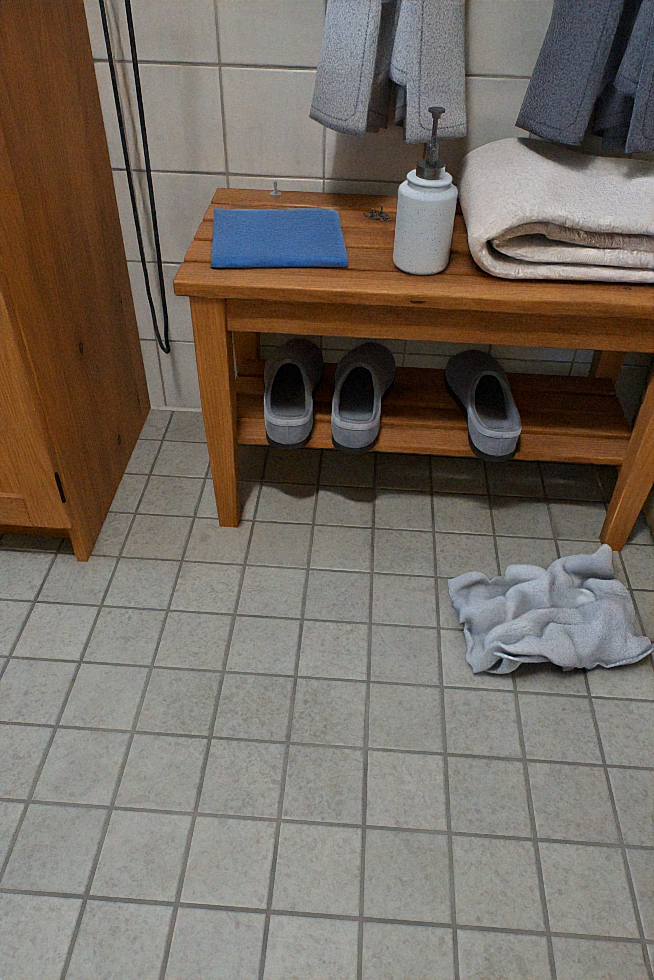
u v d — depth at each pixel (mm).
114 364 1284
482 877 866
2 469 1074
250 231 1058
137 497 1328
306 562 1222
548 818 918
